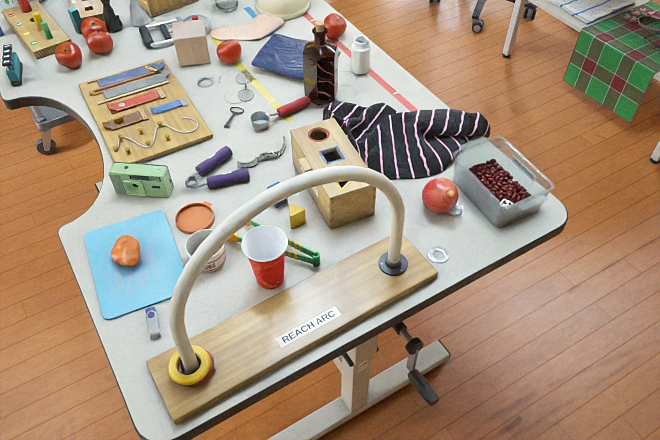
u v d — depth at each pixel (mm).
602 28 2435
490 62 2807
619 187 2271
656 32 2408
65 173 2358
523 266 2036
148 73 1492
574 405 1715
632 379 1766
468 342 1849
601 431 1667
